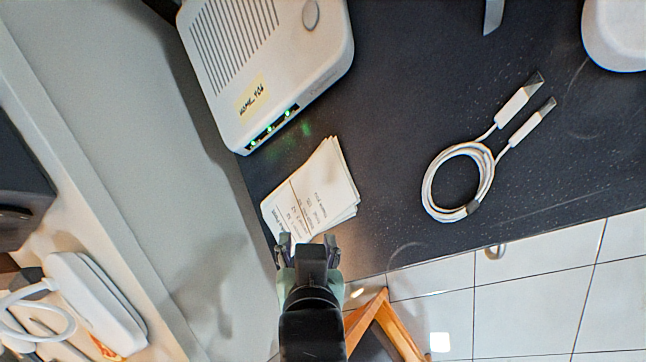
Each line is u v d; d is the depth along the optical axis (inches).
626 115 7.26
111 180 8.89
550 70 7.34
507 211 9.45
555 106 7.67
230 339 13.63
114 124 9.09
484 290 28.96
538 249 25.01
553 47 7.11
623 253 22.81
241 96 9.71
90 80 8.50
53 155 7.27
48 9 7.63
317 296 5.43
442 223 10.47
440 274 29.86
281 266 7.63
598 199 8.38
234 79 9.50
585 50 6.94
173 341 10.46
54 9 7.76
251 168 12.29
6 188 6.92
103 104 8.81
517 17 7.07
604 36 6.23
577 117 7.62
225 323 13.37
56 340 8.75
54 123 7.30
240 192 15.12
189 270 11.56
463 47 7.73
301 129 10.58
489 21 7.21
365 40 8.45
